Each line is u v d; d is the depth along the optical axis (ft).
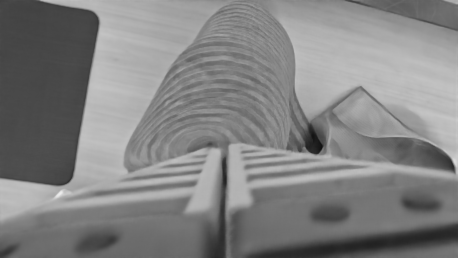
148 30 1.019
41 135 0.969
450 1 1.126
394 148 1.061
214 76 0.537
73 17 0.994
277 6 1.063
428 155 1.054
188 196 0.182
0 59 0.968
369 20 1.092
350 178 0.191
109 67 1.002
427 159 1.048
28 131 0.966
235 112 0.439
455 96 1.110
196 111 0.437
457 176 0.168
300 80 1.059
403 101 1.090
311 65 1.065
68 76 0.984
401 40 1.100
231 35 0.649
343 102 1.048
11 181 0.958
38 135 0.968
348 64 1.077
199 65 0.571
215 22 0.748
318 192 0.191
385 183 0.195
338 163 0.226
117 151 0.993
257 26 0.758
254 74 0.575
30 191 0.962
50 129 0.972
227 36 0.639
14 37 0.974
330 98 1.066
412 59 1.101
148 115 0.567
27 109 0.968
